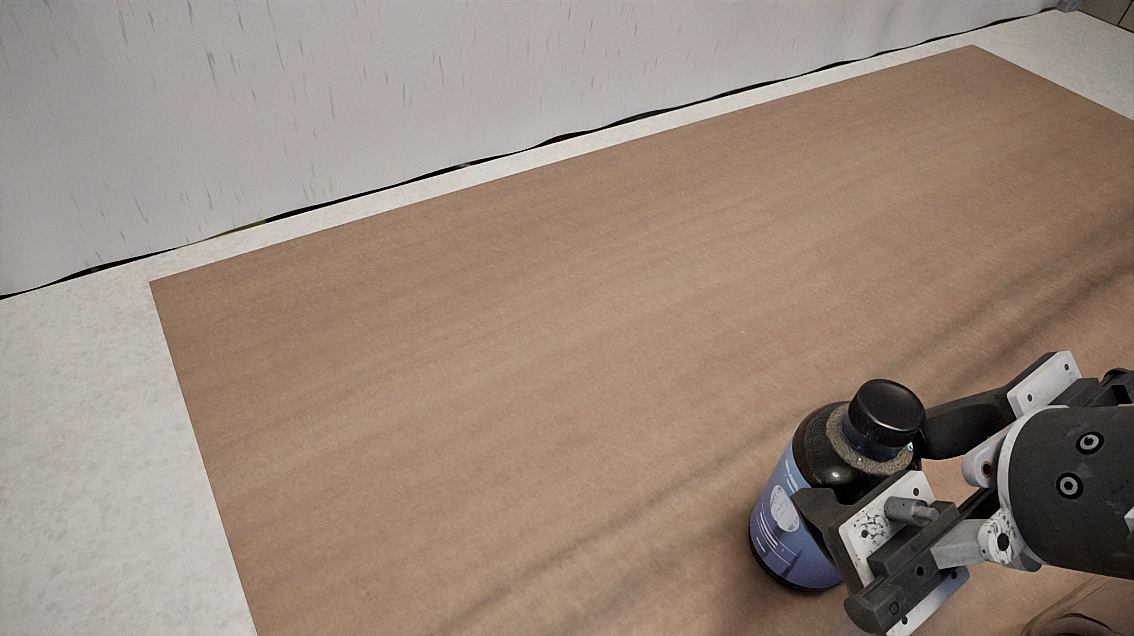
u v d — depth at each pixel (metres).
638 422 0.452
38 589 0.350
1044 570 0.394
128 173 0.490
